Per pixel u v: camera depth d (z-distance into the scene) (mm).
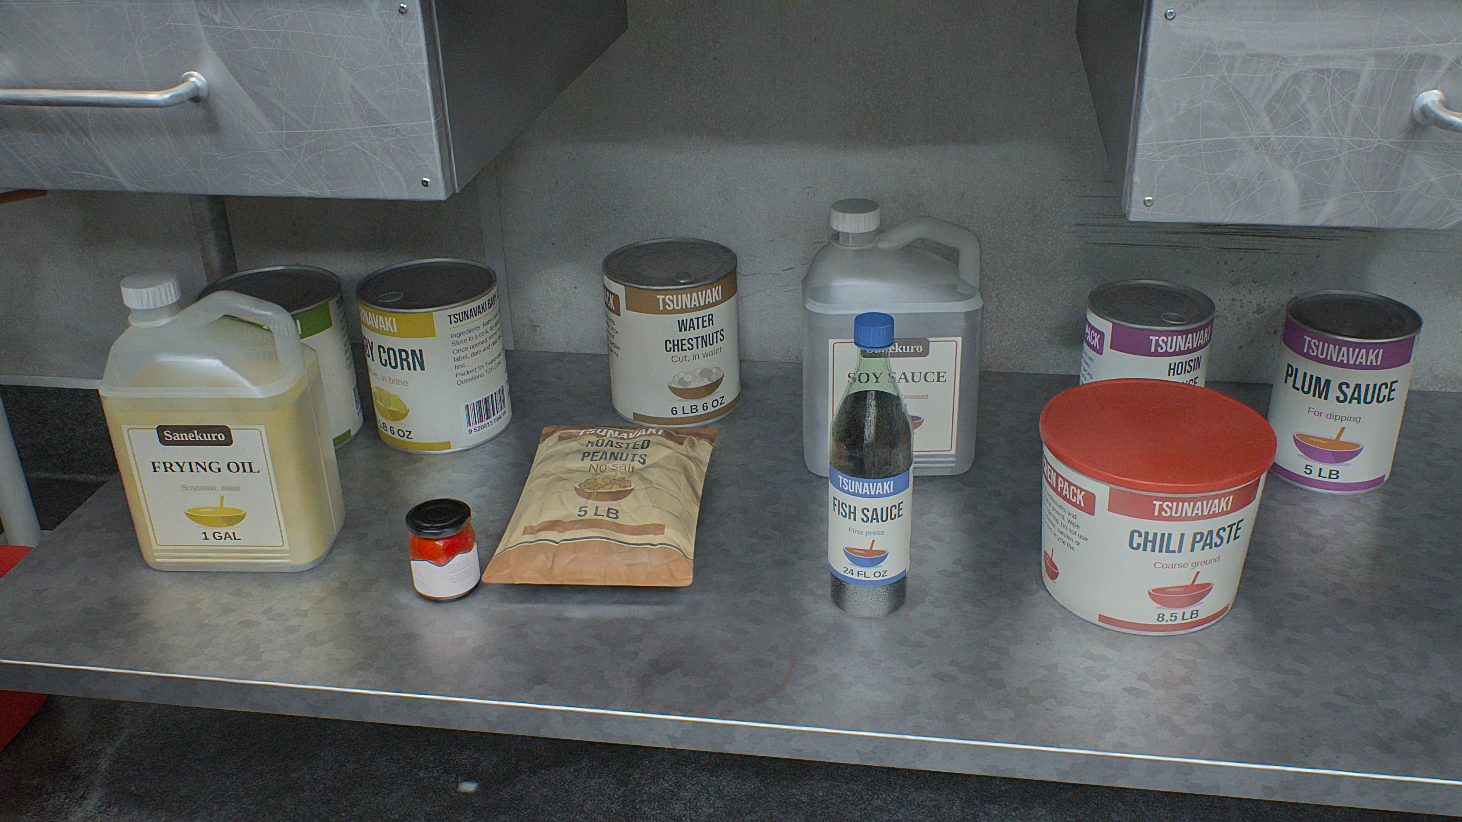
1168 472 1178
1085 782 1127
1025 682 1192
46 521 1970
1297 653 1218
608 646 1251
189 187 981
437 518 1293
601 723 1177
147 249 1889
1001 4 1571
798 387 1706
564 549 1306
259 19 916
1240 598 1293
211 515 1333
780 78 1648
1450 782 1074
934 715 1156
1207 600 1233
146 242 1884
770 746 1160
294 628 1286
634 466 1405
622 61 1668
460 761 1505
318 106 938
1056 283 1712
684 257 1623
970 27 1588
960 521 1424
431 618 1295
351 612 1307
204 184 978
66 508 2001
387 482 1523
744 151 1696
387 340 1520
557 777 1479
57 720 1582
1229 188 869
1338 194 861
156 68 943
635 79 1676
